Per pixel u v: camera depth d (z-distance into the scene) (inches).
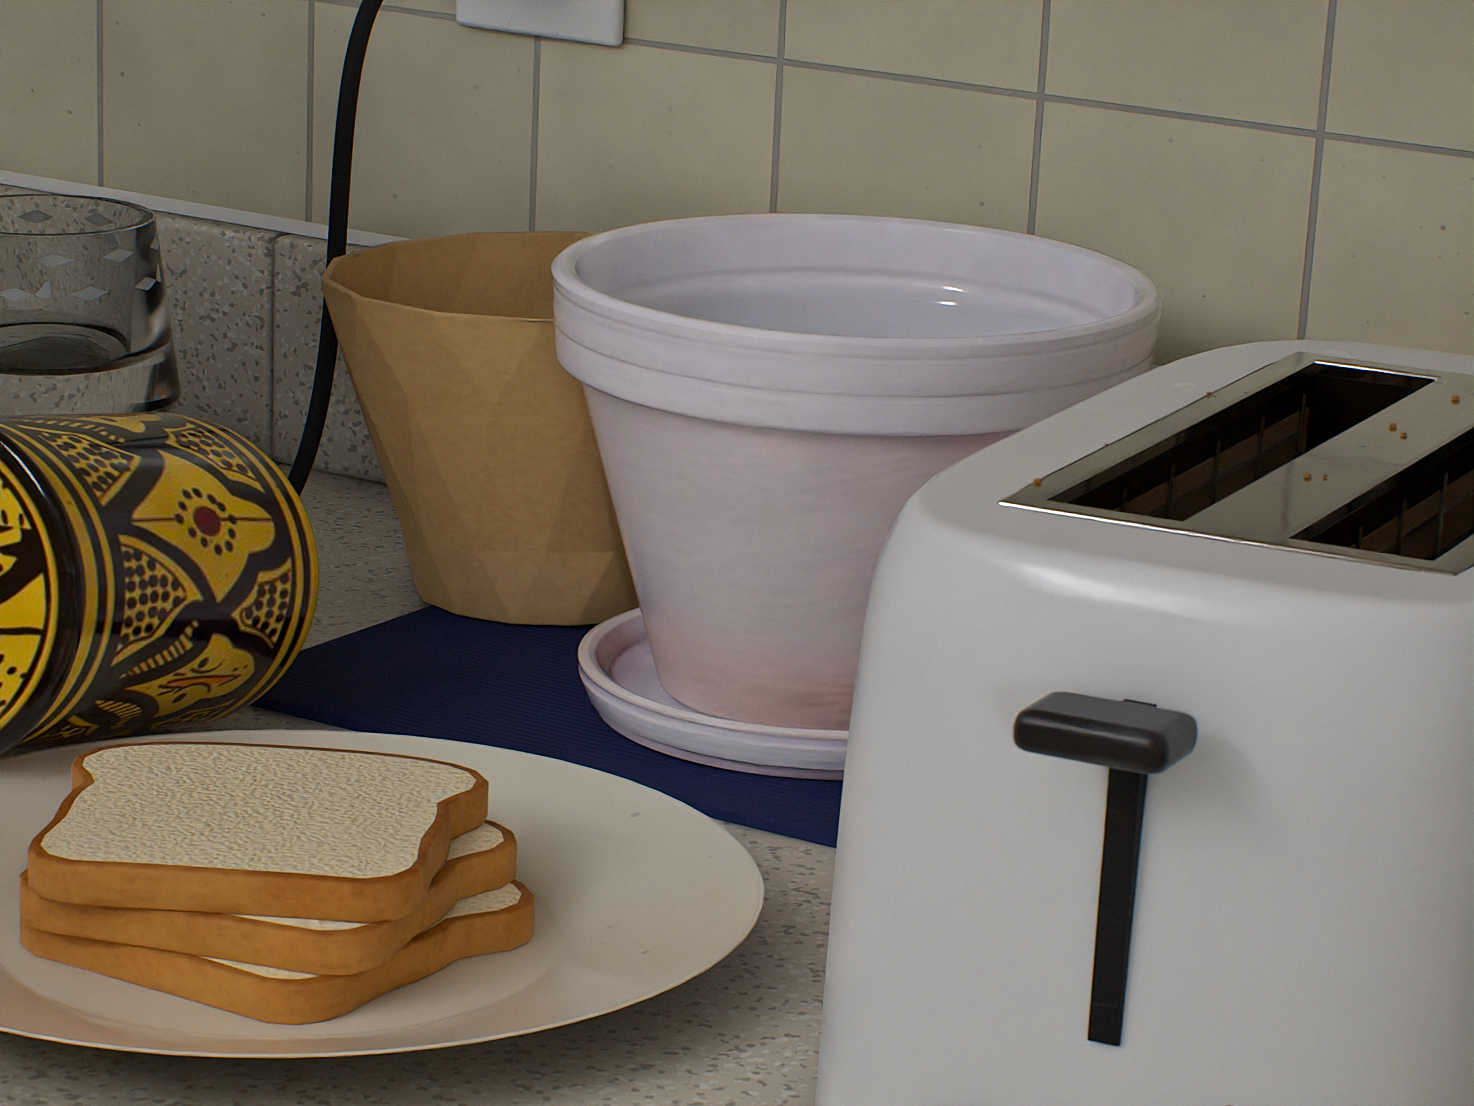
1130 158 55.49
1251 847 35.56
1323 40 53.56
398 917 42.80
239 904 42.76
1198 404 41.21
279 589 50.15
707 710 51.64
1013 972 36.88
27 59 65.42
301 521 50.67
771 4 57.85
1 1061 41.91
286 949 42.56
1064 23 55.49
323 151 62.75
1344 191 53.96
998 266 53.83
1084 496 38.46
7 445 47.09
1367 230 53.93
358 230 62.78
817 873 47.84
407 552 57.28
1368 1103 35.88
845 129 57.74
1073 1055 36.82
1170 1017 36.29
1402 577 35.68
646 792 47.79
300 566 50.48
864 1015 37.94
